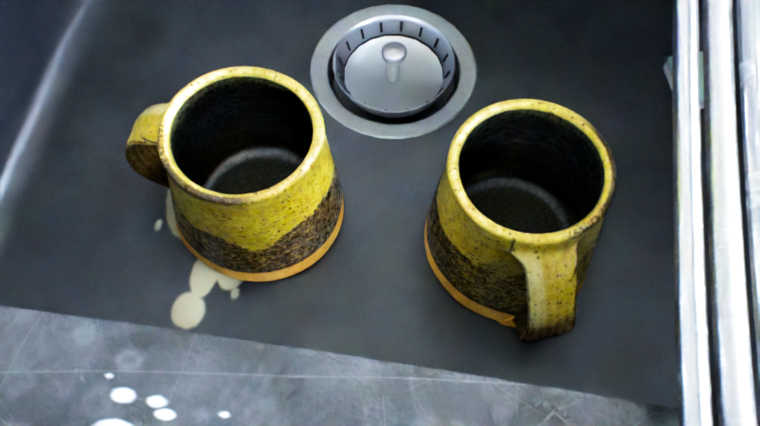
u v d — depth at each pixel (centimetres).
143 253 46.5
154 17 54.7
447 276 44.0
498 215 46.9
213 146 47.0
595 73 52.6
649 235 47.0
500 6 55.3
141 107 51.2
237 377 22.1
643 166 49.2
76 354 22.4
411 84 53.5
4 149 48.3
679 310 21.4
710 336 44.1
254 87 42.6
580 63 53.0
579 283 43.9
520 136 43.6
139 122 42.6
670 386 42.8
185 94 40.8
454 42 54.0
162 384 22.0
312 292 45.3
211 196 37.9
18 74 49.2
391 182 48.8
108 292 45.3
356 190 48.5
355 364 22.3
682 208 22.7
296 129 46.0
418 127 50.7
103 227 47.2
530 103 40.6
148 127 41.6
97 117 50.8
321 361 22.3
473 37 54.1
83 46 53.3
